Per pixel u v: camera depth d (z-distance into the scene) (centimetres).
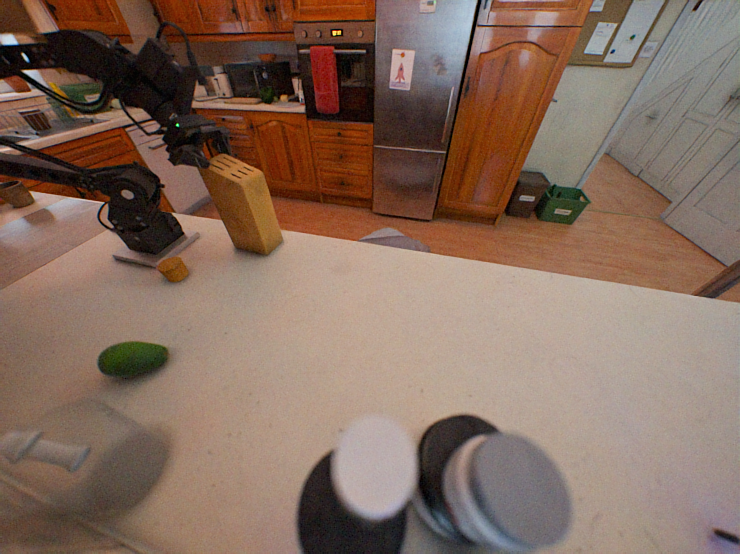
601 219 246.3
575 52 181.2
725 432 34.0
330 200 265.9
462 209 228.3
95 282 55.7
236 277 56.9
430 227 234.7
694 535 26.7
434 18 143.8
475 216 236.5
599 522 27.7
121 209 53.1
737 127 221.3
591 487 29.9
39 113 145.7
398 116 183.6
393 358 42.5
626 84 186.1
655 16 160.0
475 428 25.0
